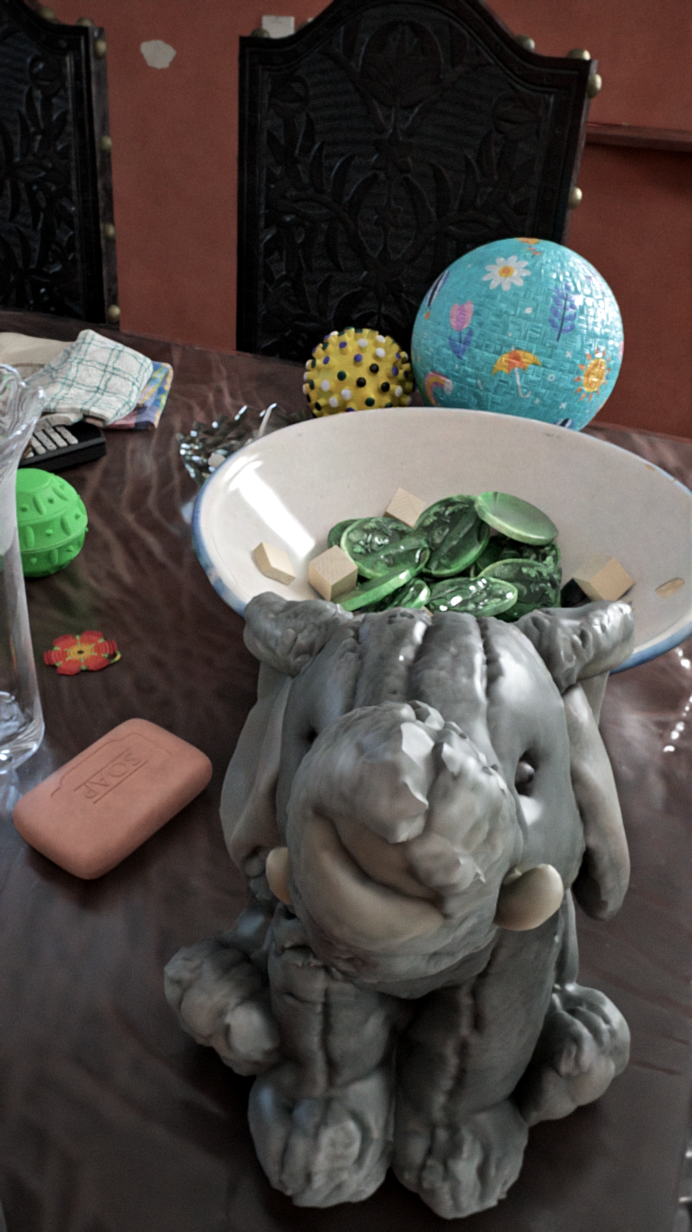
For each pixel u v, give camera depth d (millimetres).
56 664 596
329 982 329
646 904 458
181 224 2403
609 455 655
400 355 853
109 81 2285
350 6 1090
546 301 736
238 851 330
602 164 1925
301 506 651
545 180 1081
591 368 758
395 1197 349
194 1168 356
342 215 1193
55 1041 395
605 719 568
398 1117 346
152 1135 365
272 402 942
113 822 460
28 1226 339
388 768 156
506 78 1053
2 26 1269
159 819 476
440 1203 330
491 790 159
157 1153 360
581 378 756
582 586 590
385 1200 348
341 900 166
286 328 1294
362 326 1246
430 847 153
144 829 468
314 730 272
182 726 554
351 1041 337
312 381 828
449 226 1144
